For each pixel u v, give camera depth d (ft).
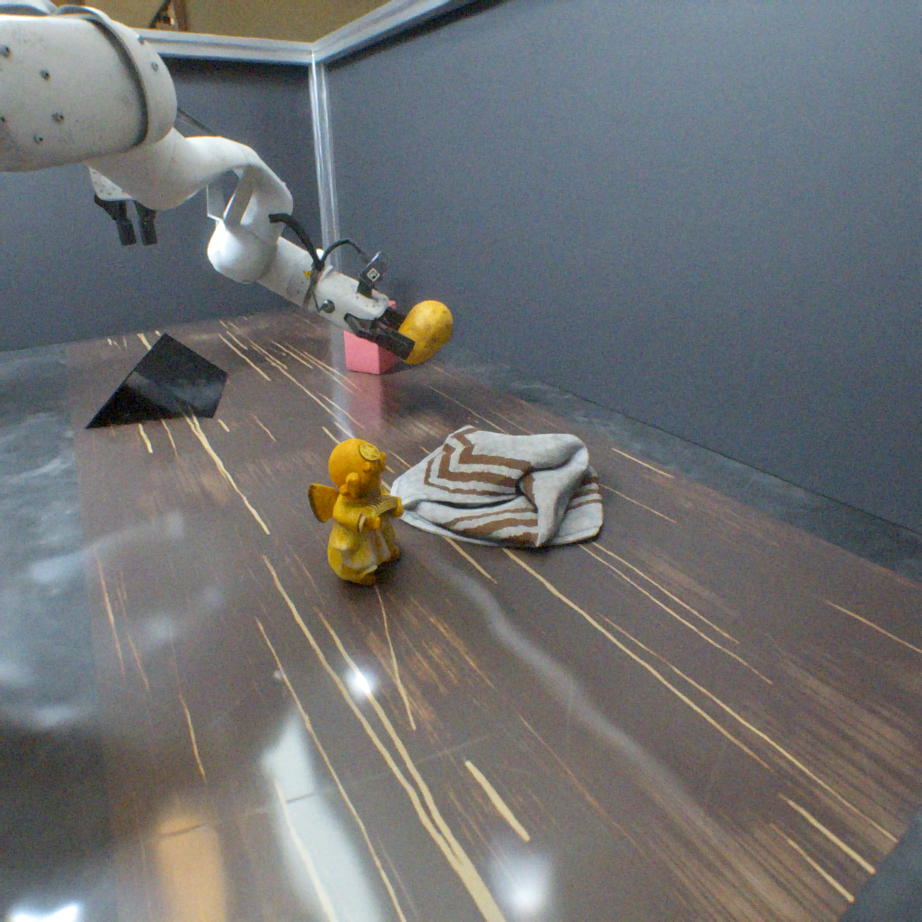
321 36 8.247
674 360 2.385
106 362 3.747
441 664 1.383
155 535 1.916
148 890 0.960
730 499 2.006
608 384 2.740
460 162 3.246
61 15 1.233
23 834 1.051
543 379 3.141
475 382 3.165
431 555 1.774
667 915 0.909
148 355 2.851
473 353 3.657
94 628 1.526
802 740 1.173
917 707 1.237
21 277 3.930
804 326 1.915
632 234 2.394
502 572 1.689
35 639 1.497
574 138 2.517
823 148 1.738
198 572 1.731
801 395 1.983
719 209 2.053
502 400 2.913
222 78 4.066
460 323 3.696
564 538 1.806
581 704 1.266
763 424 2.128
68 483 2.267
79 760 1.180
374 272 2.429
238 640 1.473
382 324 2.489
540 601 1.571
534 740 1.191
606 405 2.788
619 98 2.276
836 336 1.842
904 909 0.911
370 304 2.480
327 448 2.477
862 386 1.817
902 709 1.233
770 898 0.927
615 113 2.309
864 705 1.244
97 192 2.807
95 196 2.873
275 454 2.440
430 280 3.867
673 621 1.485
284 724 1.243
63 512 2.069
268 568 1.739
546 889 0.945
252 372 3.451
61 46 1.175
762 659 1.364
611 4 2.201
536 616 1.520
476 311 3.508
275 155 4.483
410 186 3.763
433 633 1.476
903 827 1.020
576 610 1.535
